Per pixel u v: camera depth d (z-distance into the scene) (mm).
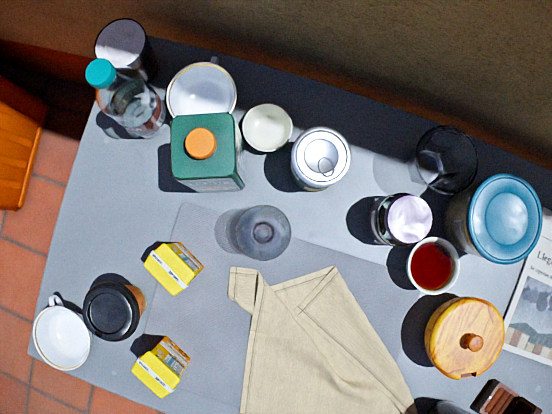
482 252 563
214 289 682
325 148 583
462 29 470
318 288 680
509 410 652
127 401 1462
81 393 1462
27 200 1492
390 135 696
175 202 691
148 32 812
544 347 674
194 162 508
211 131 509
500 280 686
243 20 652
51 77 1511
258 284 667
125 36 582
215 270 684
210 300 682
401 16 496
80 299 684
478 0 400
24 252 1484
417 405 677
